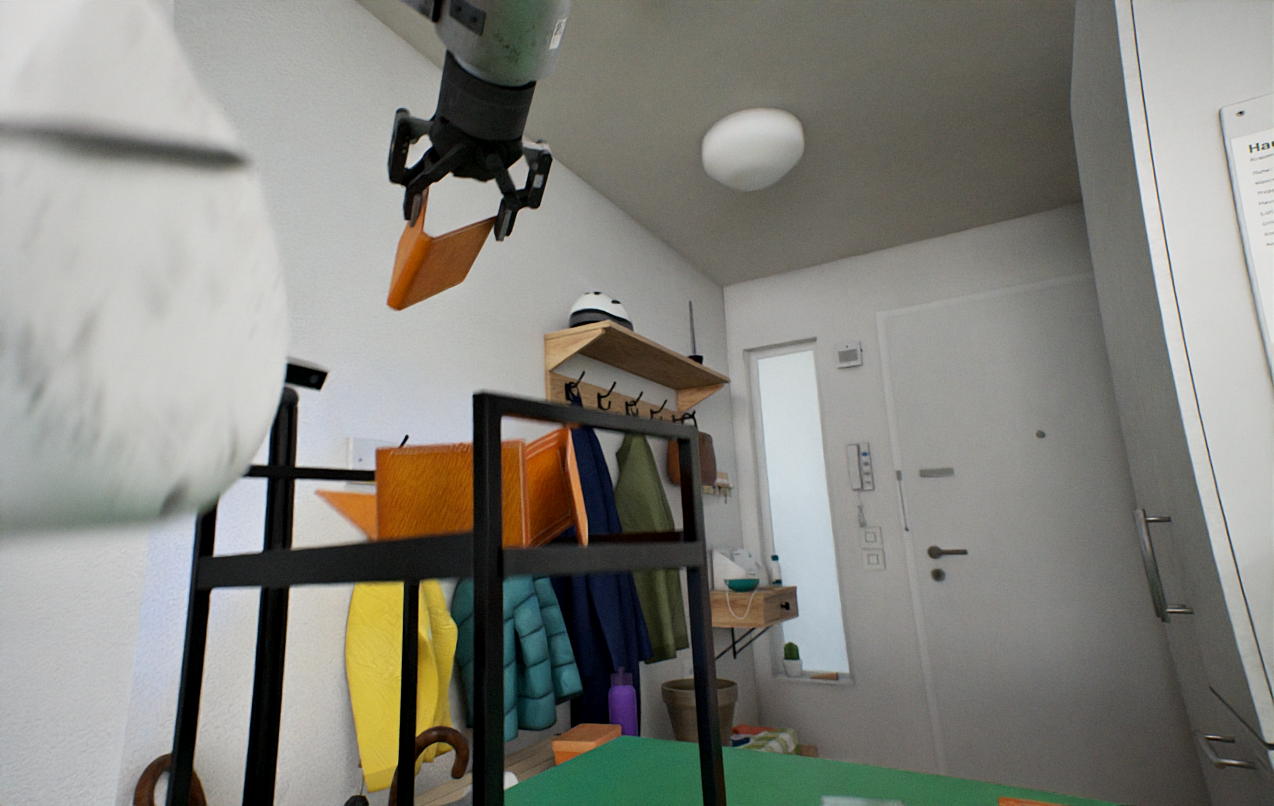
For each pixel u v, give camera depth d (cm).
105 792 120.4
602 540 66.5
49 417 14.4
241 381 20.4
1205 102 117.9
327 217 166.9
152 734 123.8
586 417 51.2
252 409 20.9
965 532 315.0
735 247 337.9
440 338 192.9
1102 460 296.9
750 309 378.6
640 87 220.1
